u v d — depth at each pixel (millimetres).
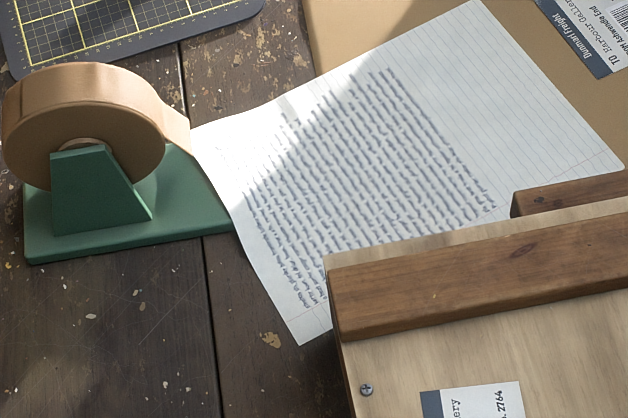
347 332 652
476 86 894
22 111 730
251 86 917
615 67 889
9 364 812
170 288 831
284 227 846
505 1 935
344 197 854
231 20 951
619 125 863
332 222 845
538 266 658
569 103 877
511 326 661
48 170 781
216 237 849
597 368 643
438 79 901
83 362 807
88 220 830
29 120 726
